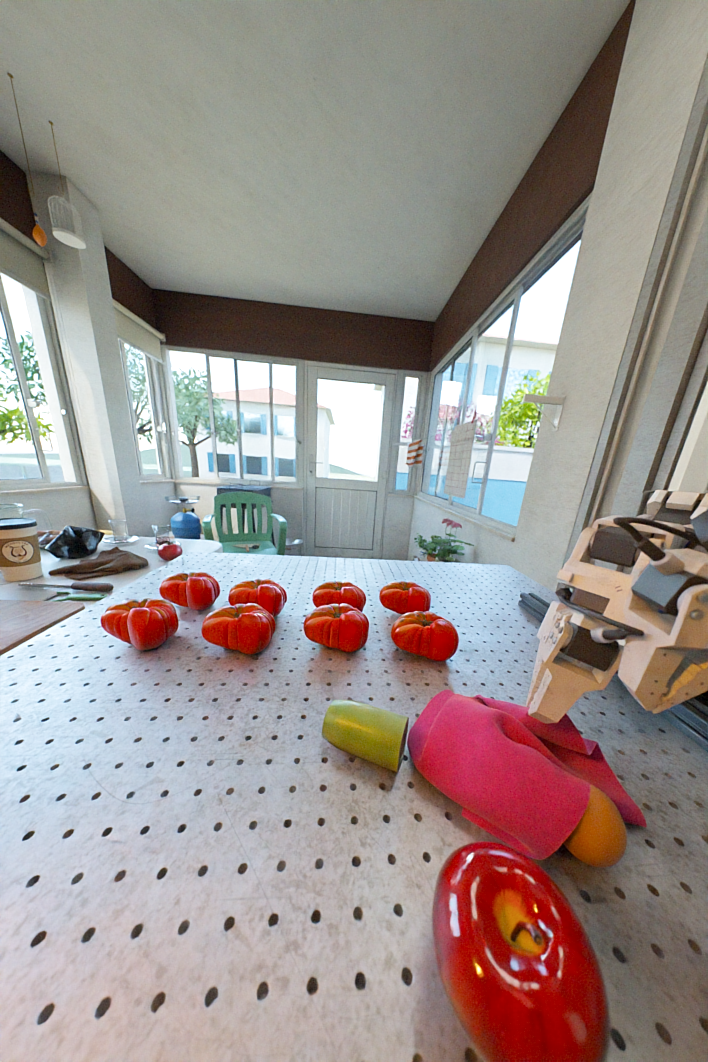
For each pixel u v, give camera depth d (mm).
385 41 1004
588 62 1019
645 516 316
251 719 310
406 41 1001
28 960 156
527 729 251
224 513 3246
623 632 191
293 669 390
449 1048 140
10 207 1530
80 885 184
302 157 1405
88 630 441
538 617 574
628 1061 140
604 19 922
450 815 239
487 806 219
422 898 189
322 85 1133
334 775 260
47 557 917
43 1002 144
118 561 836
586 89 1041
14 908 173
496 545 1503
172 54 1077
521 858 161
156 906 177
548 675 242
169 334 2729
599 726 334
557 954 128
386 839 218
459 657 442
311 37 1008
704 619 156
